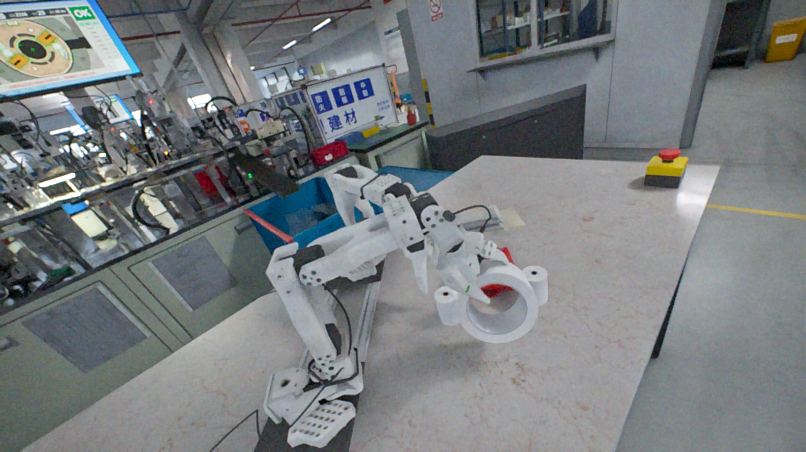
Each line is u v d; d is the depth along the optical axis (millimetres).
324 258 284
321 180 1596
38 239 1204
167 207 1460
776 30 3715
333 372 355
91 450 476
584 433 337
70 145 1326
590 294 500
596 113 2756
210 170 1376
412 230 288
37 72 1236
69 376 1162
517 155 2191
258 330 629
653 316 439
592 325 450
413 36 3779
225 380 533
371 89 2234
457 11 3209
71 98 1346
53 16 1232
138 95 1305
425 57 3810
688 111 2299
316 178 1624
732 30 4220
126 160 1382
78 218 1436
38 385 1110
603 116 2729
